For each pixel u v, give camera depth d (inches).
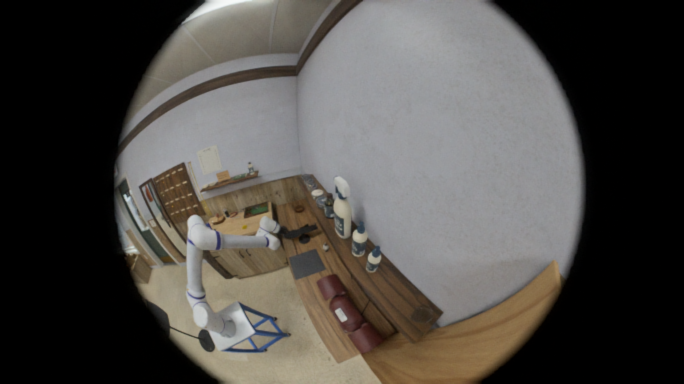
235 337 9.50
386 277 15.44
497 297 3.77
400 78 9.32
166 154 18.47
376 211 18.49
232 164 44.21
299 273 33.88
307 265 36.83
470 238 7.42
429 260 11.52
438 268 10.46
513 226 4.07
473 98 4.99
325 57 19.19
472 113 5.54
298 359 18.84
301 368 14.68
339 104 19.83
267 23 11.70
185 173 28.73
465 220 7.82
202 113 26.06
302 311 41.90
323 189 36.76
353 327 16.40
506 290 3.21
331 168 29.32
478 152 6.08
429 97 7.91
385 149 14.17
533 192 2.64
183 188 29.49
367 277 15.60
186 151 26.88
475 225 7.02
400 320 9.66
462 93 5.51
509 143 3.83
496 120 4.18
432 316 9.09
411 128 10.53
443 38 3.93
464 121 6.29
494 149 4.95
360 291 30.06
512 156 3.85
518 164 3.54
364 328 15.71
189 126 23.90
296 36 22.94
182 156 25.98
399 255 15.89
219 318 10.18
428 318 9.01
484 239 6.26
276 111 45.80
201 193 37.78
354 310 20.06
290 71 38.93
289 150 57.09
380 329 19.56
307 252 41.38
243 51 20.45
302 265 36.60
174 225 27.39
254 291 44.76
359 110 16.02
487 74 3.15
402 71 8.77
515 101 2.35
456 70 4.93
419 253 12.74
